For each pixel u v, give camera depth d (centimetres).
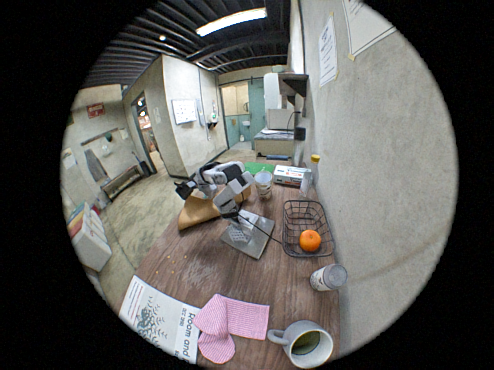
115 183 133.1
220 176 17.2
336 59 19.4
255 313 11.7
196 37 84.7
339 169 29.6
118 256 41.3
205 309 10.7
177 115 137.2
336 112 29.1
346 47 12.5
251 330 8.2
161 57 67.6
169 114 122.3
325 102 36.9
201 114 193.5
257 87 218.7
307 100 66.7
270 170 63.4
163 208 122.4
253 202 43.3
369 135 15.4
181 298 12.1
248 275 20.1
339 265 12.9
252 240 27.7
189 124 170.7
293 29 64.0
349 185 23.5
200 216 32.9
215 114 226.7
